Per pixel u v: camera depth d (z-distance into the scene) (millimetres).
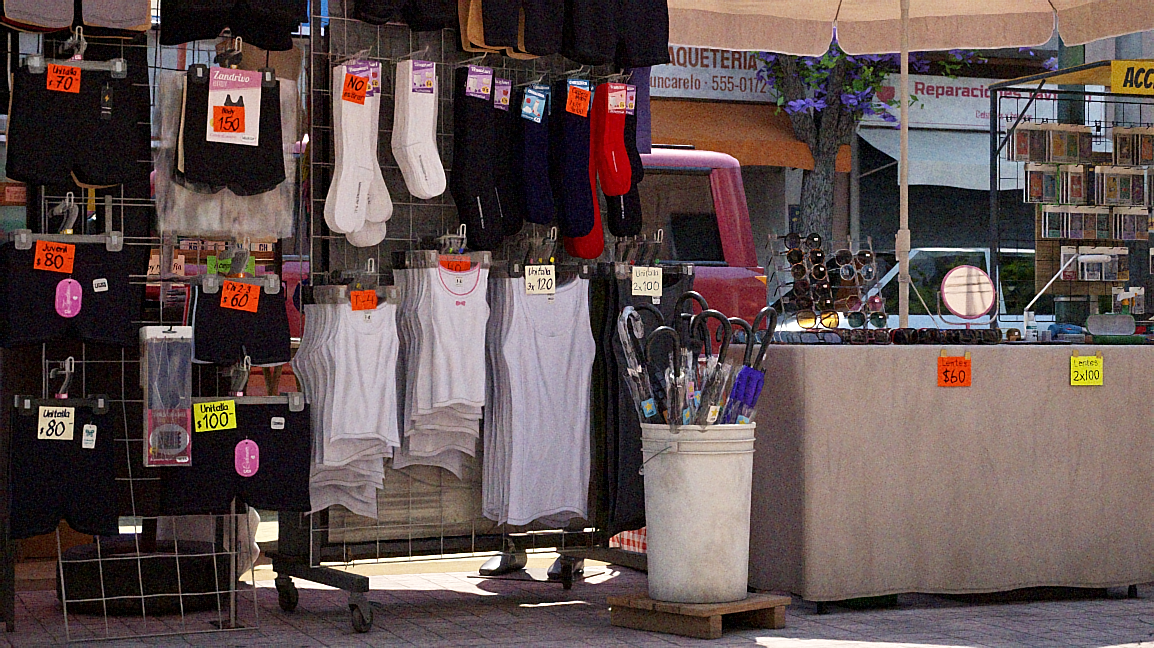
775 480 5821
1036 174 9746
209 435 5157
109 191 5260
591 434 5783
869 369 5691
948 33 8039
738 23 7952
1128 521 6002
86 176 5036
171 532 6183
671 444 5283
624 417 5647
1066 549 5945
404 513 5631
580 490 5646
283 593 5692
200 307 5133
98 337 5002
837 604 5850
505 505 5577
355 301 5300
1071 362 5928
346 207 5344
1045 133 9807
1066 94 10087
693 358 5757
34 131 4934
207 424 5151
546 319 5606
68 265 4974
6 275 4955
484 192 5558
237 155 5178
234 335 5160
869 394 5692
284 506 5225
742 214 9954
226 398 5178
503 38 5569
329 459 5314
